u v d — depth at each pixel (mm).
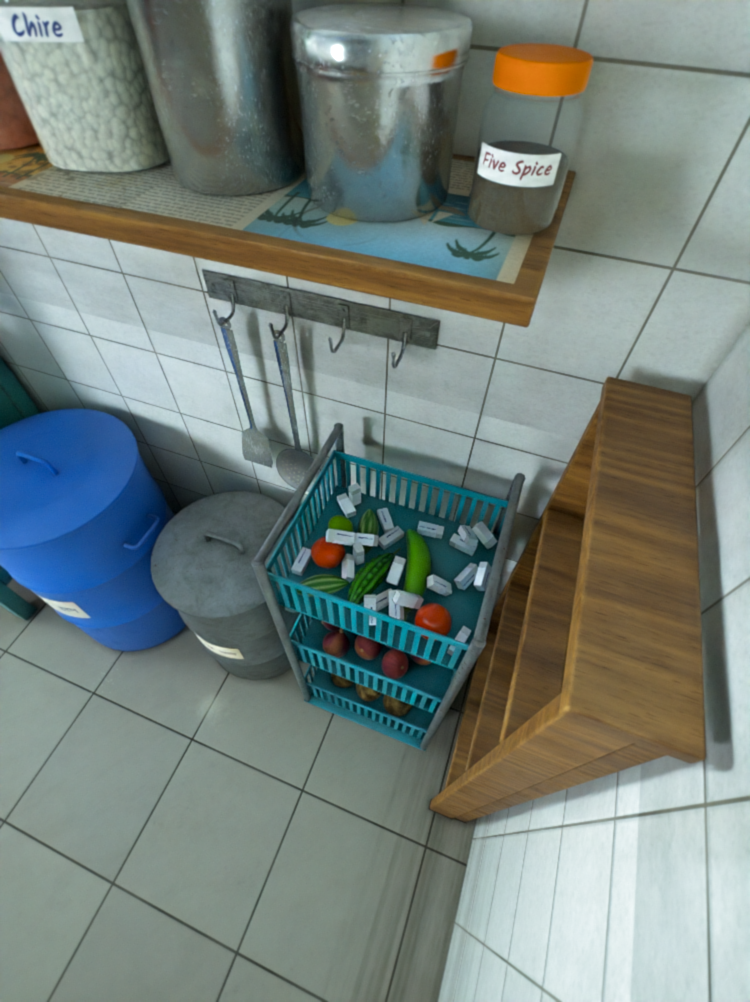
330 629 954
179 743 1154
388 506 850
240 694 1225
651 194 436
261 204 391
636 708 327
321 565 750
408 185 353
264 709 1203
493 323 590
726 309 485
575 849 509
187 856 1020
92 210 384
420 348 656
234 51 329
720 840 300
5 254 816
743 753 304
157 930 945
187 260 686
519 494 685
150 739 1158
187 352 838
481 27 393
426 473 851
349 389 764
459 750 927
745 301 473
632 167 427
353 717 1123
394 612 703
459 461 797
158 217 376
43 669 1257
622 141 416
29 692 1221
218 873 1003
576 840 513
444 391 698
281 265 357
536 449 717
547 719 378
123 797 1084
